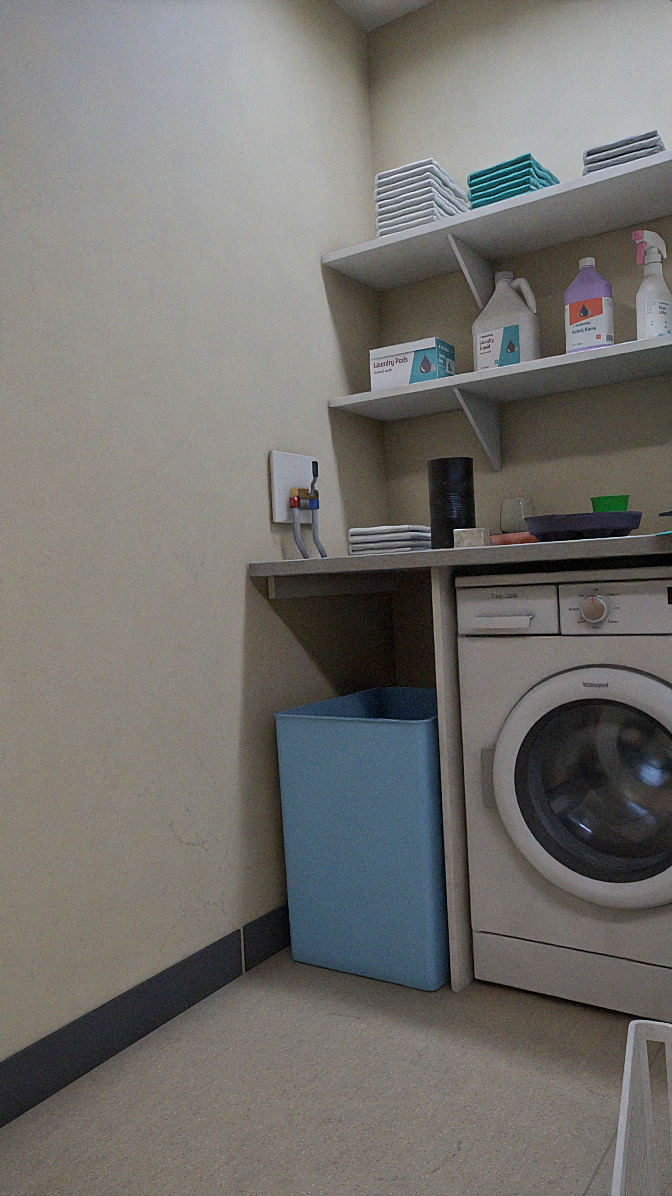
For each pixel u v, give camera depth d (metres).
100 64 1.718
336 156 2.411
